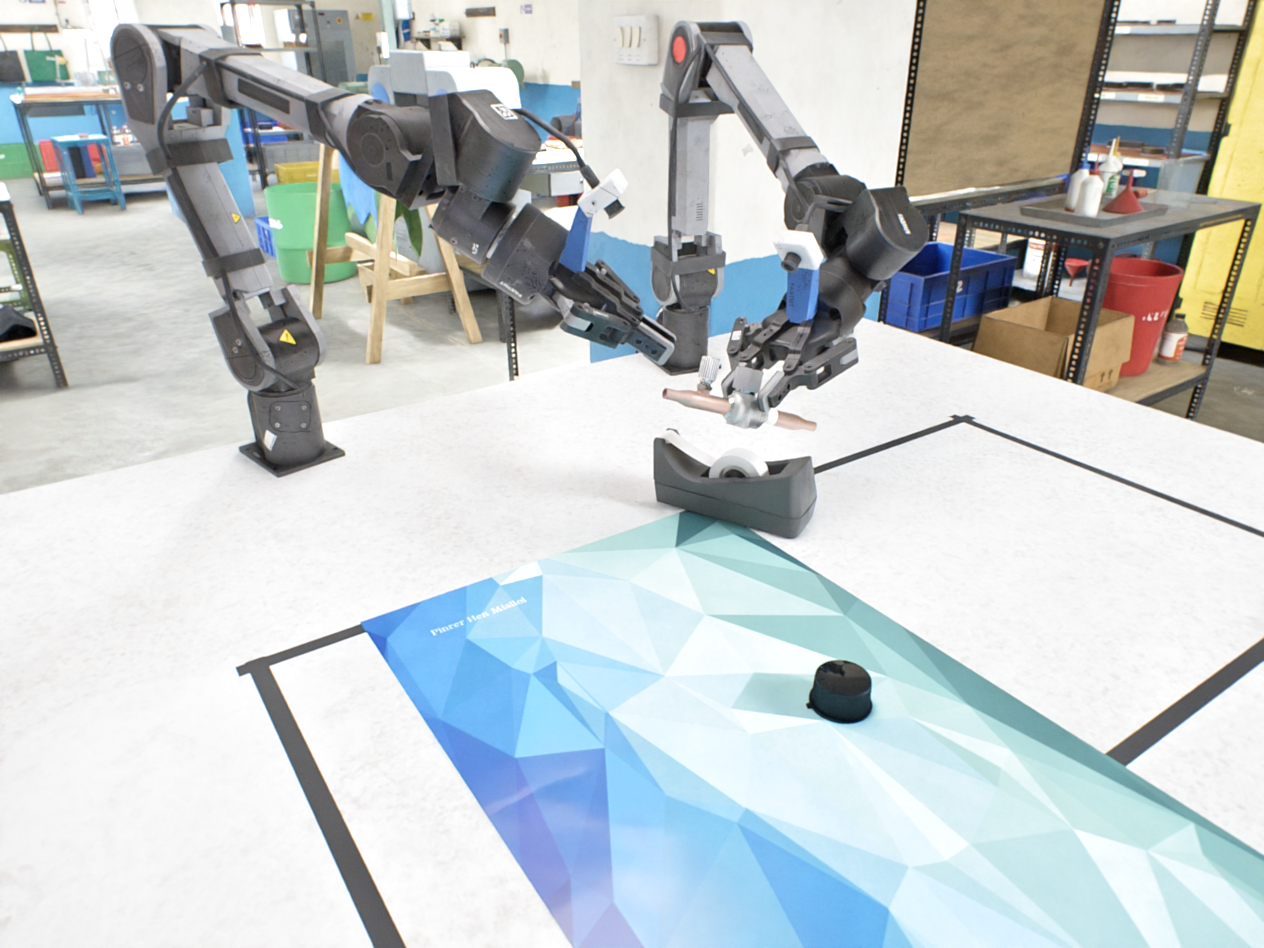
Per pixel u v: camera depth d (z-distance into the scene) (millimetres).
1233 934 453
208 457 975
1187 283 3879
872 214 825
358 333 4298
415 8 10449
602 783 546
